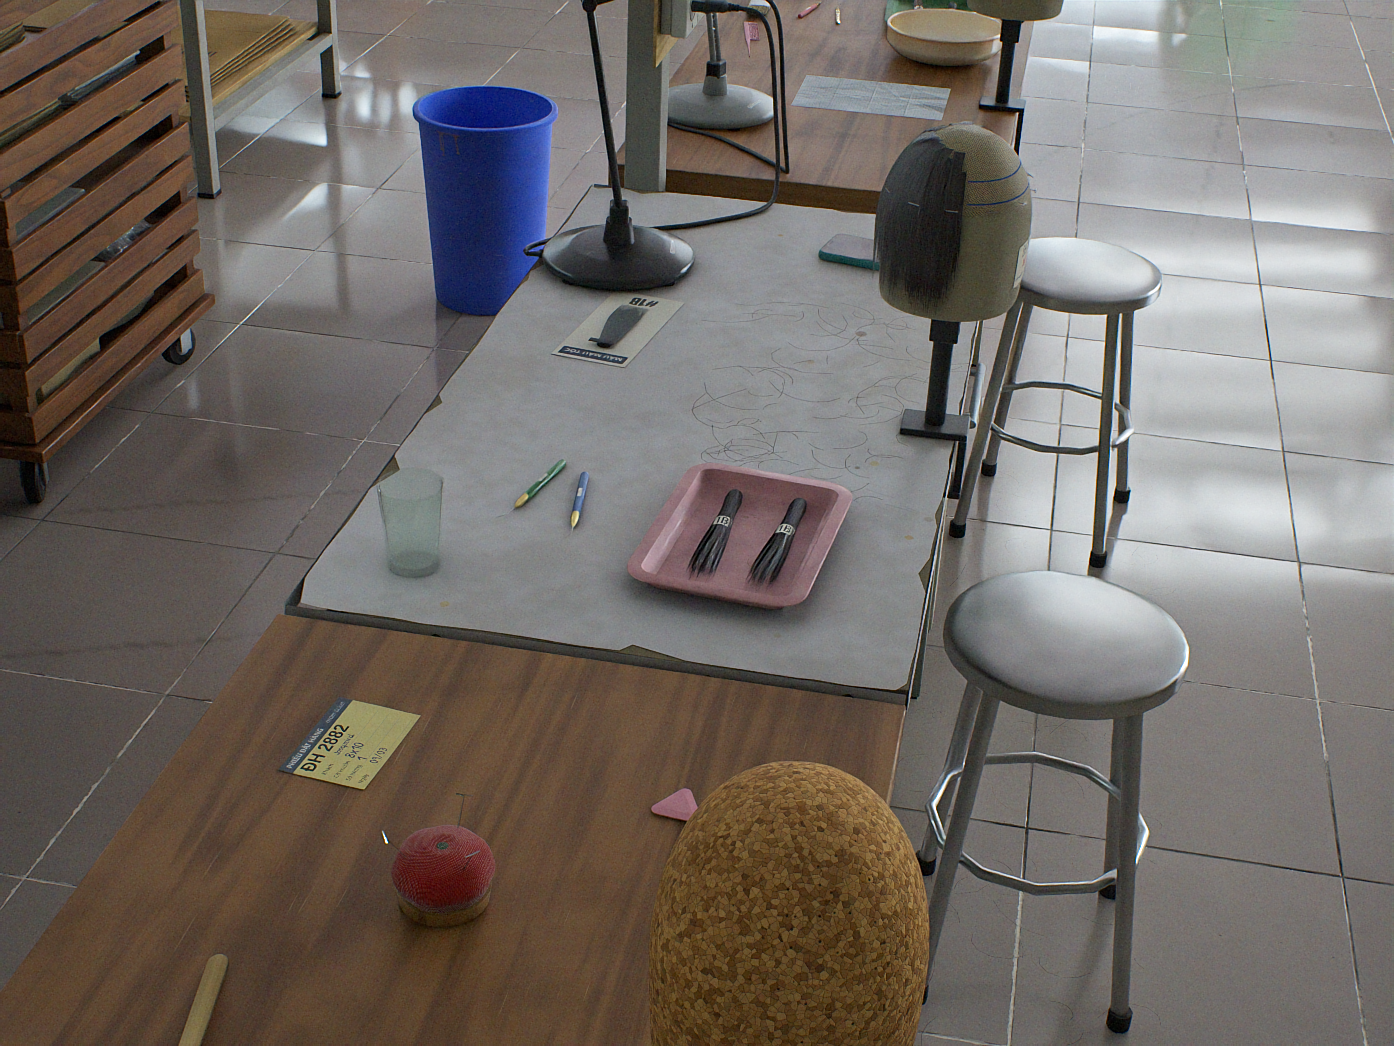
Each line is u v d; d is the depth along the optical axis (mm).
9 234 3043
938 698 2906
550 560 1787
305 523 3289
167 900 1364
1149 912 2502
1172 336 4109
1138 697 2096
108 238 3354
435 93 4022
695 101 2910
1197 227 4683
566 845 1433
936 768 2754
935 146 1862
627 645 1669
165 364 3809
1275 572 3267
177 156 3577
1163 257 4503
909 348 2228
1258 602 3180
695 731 1563
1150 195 4868
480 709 1579
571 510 1870
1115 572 3247
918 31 3322
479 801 1474
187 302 3705
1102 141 5226
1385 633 3112
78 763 2691
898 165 1883
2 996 1277
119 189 3366
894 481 1946
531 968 1318
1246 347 4073
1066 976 2393
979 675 2130
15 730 2752
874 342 2239
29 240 3083
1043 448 3191
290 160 4858
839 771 999
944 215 1844
